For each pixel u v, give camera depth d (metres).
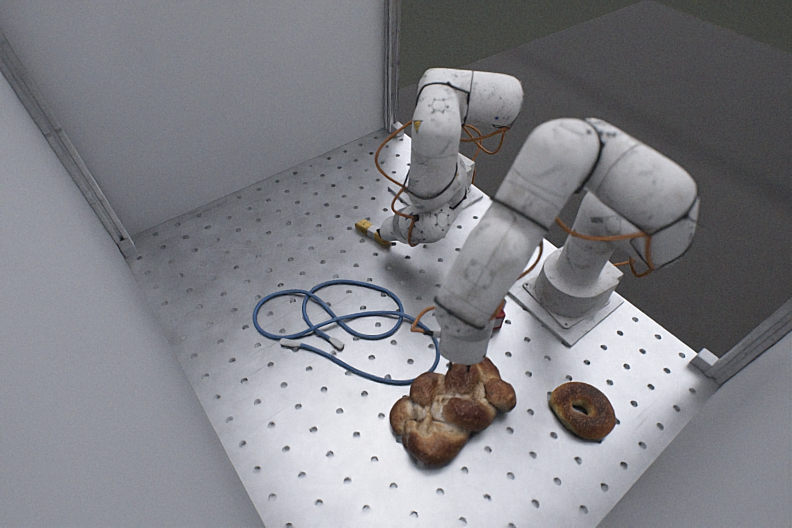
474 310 0.579
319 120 1.176
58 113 0.809
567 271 0.853
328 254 1.022
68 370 0.216
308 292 0.935
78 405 0.202
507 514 0.693
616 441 0.766
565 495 0.711
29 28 0.714
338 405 0.799
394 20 1.092
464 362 0.697
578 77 3.181
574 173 0.515
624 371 0.848
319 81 1.103
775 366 0.564
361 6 1.048
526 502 0.704
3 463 0.122
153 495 0.234
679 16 3.867
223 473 0.555
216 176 1.089
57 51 0.754
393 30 1.108
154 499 0.232
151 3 0.793
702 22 3.796
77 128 0.842
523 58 3.349
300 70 1.053
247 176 1.145
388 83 1.228
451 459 0.719
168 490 0.267
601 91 3.065
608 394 0.819
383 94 1.257
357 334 0.883
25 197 0.346
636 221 0.545
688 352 0.876
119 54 0.811
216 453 0.602
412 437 0.716
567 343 0.878
